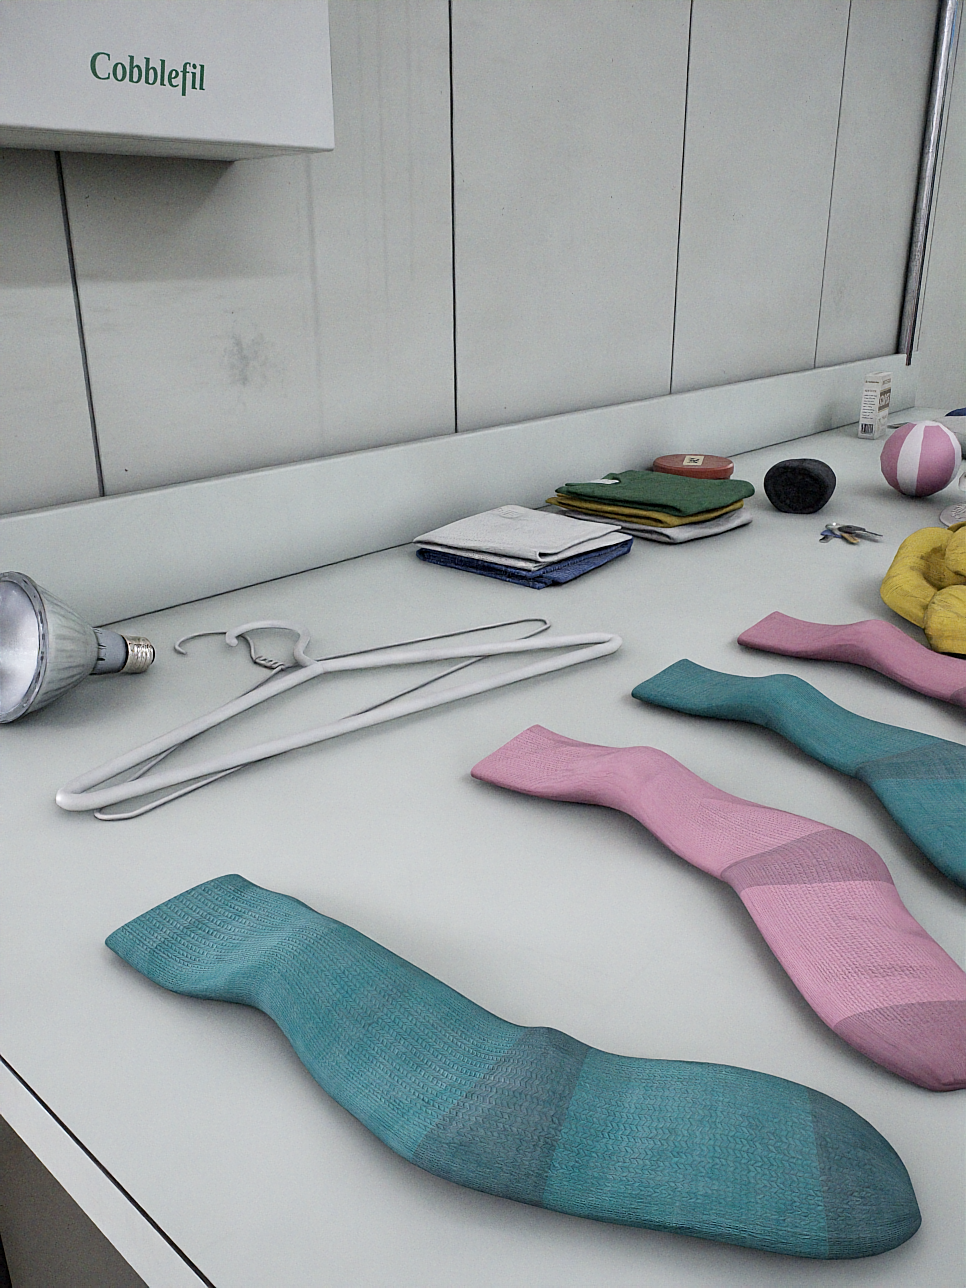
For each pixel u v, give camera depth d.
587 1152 0.338
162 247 0.840
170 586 0.891
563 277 1.197
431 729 0.669
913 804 0.546
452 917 0.481
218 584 0.926
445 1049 0.387
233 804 0.580
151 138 0.683
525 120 1.097
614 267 1.259
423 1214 0.334
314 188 0.930
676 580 0.961
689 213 1.343
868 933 0.444
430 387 1.086
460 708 0.699
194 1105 0.377
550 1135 0.342
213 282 0.879
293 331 0.948
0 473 0.788
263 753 0.619
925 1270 0.314
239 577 0.941
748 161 1.413
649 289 1.319
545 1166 0.332
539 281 1.169
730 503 1.103
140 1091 0.383
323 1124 0.368
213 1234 0.327
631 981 0.438
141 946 0.445
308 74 0.753
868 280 1.751
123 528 0.847
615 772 0.549
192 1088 0.384
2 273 0.756
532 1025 0.414
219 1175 0.348
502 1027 0.398
